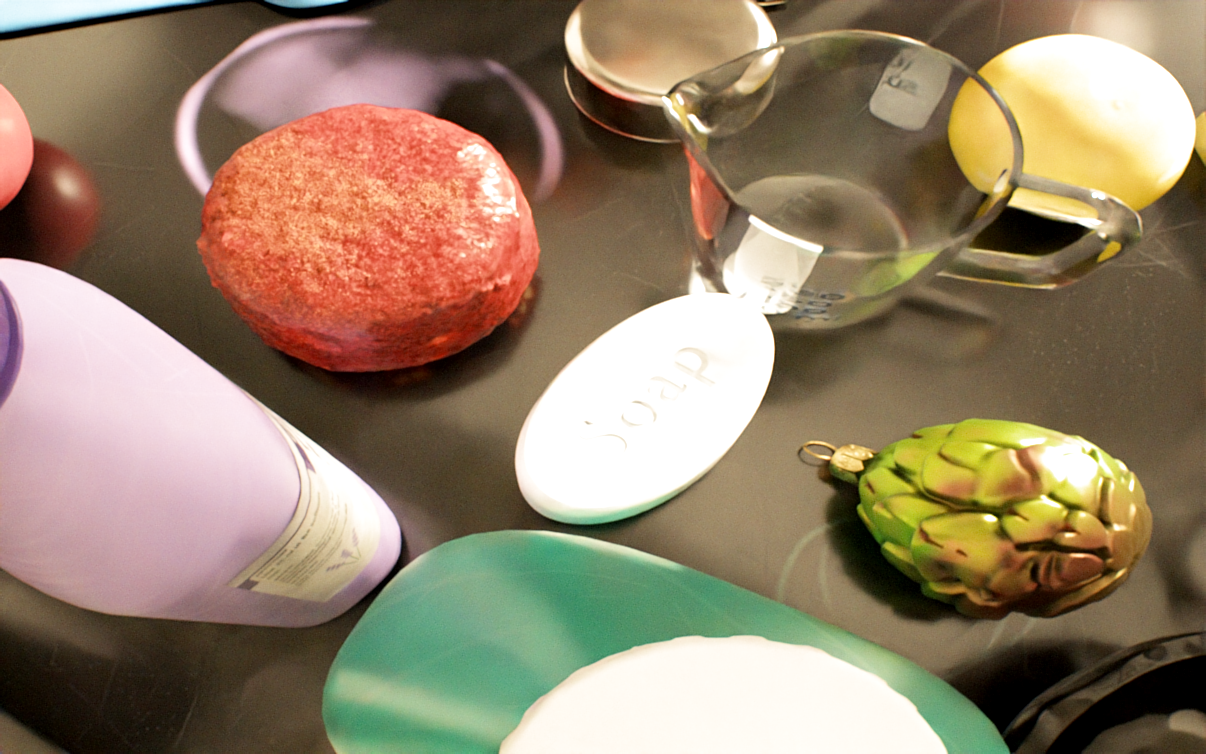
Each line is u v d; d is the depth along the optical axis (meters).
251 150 0.372
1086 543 0.328
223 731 0.380
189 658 0.386
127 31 0.451
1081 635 0.388
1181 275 0.424
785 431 0.408
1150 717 0.360
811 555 0.396
